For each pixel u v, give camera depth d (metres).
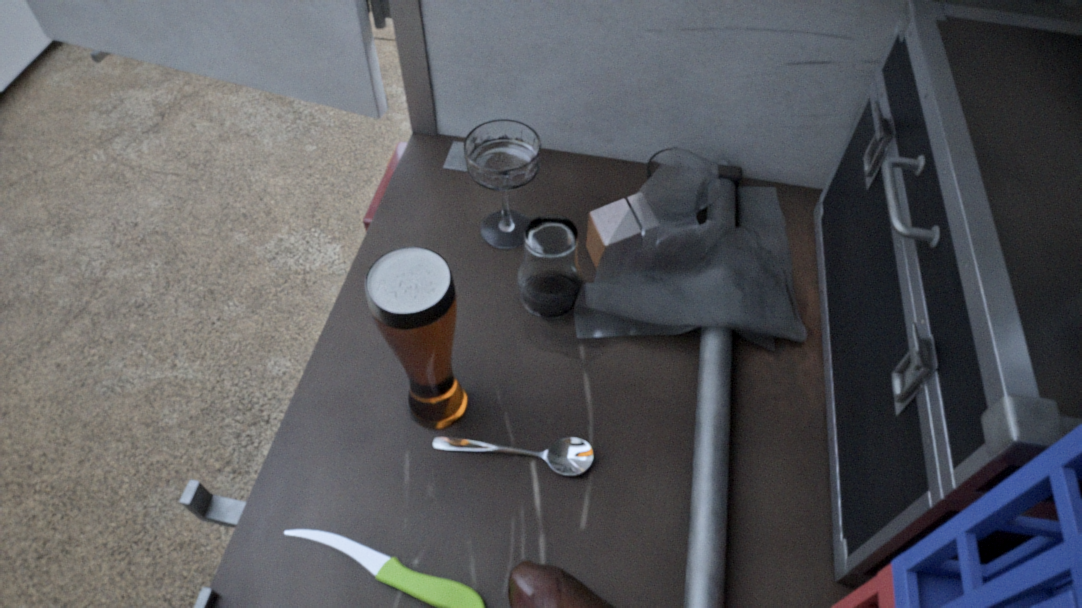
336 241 1.580
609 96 0.990
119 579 1.144
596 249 0.924
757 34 0.872
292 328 1.442
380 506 0.758
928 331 0.588
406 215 1.006
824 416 0.827
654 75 0.949
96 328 1.435
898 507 0.595
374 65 1.043
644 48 0.919
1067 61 0.682
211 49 1.116
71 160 1.729
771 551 0.734
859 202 0.817
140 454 1.275
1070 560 0.289
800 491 0.773
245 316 1.458
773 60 0.896
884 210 0.733
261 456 1.278
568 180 1.050
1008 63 0.677
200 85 1.904
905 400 0.609
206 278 1.515
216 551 1.175
